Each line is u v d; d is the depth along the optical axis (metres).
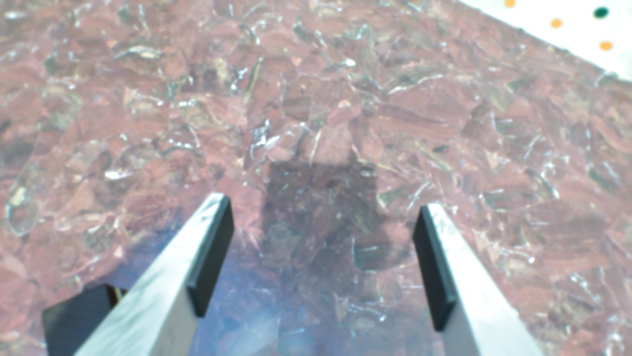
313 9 0.521
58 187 0.376
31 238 0.351
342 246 0.364
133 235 0.358
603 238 0.384
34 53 0.456
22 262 0.340
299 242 0.364
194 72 0.456
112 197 0.374
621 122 0.457
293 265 0.353
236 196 0.383
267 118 0.430
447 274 0.081
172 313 0.072
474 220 0.385
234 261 0.352
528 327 0.339
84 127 0.411
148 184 0.383
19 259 0.341
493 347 0.065
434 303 0.085
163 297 0.072
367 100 0.451
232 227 0.108
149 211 0.370
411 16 0.526
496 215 0.389
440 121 0.442
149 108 0.427
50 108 0.420
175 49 0.472
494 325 0.069
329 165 0.406
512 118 0.451
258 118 0.429
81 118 0.416
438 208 0.100
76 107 0.422
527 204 0.397
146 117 0.421
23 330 0.315
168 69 0.456
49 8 0.493
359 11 0.524
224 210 0.098
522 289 0.355
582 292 0.357
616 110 0.466
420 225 0.101
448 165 0.414
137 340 0.064
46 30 0.474
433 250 0.088
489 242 0.375
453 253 0.085
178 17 0.498
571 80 0.485
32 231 0.354
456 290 0.077
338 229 0.372
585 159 0.429
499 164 0.419
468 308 0.072
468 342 0.069
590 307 0.350
